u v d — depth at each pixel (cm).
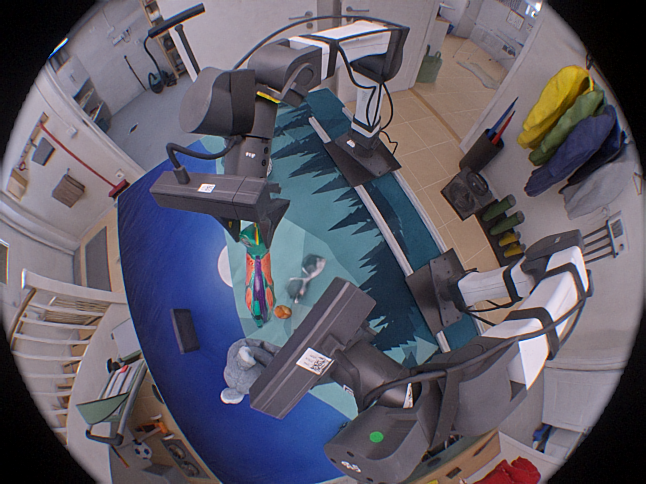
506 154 126.2
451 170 166.0
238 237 33.7
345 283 15.2
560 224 95.1
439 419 10.7
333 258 63.3
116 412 39.9
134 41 130.7
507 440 65.8
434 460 73.8
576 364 66.8
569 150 43.4
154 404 113.1
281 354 15.2
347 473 10.9
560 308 11.3
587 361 53.1
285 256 63.7
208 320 58.5
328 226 65.9
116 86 177.0
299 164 72.0
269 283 35.2
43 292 47.0
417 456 9.4
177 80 221.2
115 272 144.6
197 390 52.0
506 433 95.4
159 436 102.5
